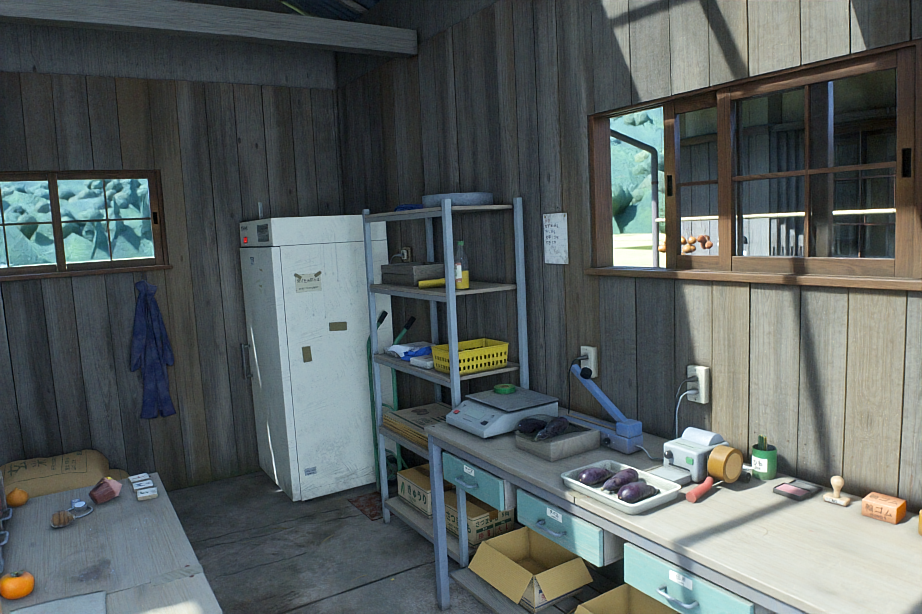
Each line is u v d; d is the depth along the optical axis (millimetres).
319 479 3883
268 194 4342
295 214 4448
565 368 2777
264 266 3779
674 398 2292
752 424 2033
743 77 1928
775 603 1356
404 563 3108
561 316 2764
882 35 1584
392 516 3640
